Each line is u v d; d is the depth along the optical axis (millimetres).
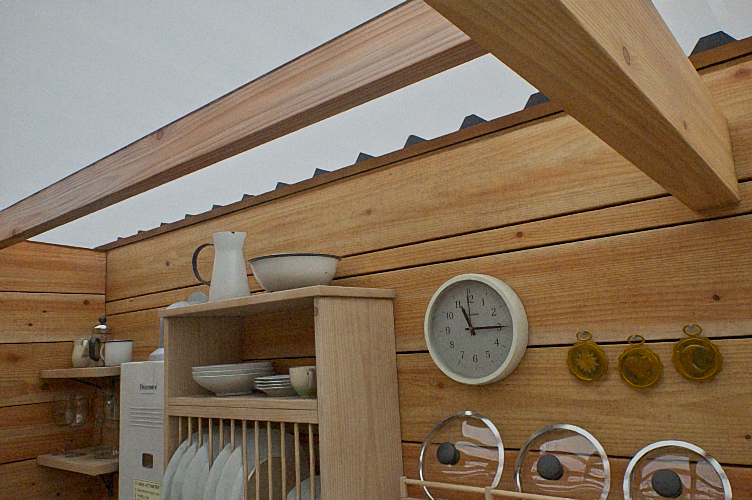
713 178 786
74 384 2092
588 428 1033
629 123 597
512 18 411
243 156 1388
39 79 949
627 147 664
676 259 967
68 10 797
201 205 1820
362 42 806
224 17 813
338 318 1188
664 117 587
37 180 1462
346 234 1454
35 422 1977
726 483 864
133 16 789
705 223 945
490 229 1217
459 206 1250
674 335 958
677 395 947
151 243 2052
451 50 713
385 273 1361
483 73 1045
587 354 1036
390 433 1256
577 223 1080
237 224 1744
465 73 1013
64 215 1397
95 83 978
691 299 948
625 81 507
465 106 1140
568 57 465
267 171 1476
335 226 1481
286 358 1579
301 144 1327
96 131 1157
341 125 1213
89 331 2158
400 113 1154
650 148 669
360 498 1158
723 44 960
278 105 910
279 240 1615
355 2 791
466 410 1191
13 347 1962
